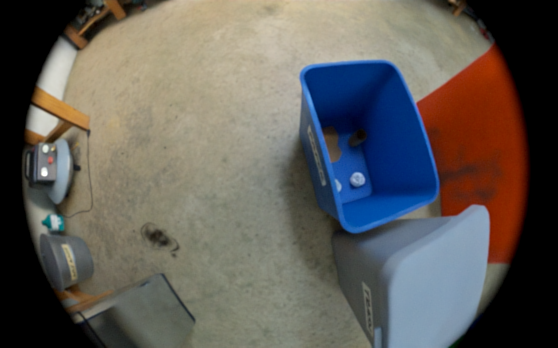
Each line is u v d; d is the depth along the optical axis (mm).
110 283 740
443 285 227
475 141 468
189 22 949
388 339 219
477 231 238
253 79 881
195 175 823
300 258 778
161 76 894
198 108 864
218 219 800
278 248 784
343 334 717
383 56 909
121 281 746
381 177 730
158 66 904
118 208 801
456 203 591
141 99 877
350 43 917
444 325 210
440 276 230
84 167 830
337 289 756
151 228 791
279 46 909
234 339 717
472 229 239
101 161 834
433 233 267
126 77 902
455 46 965
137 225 792
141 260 768
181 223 796
